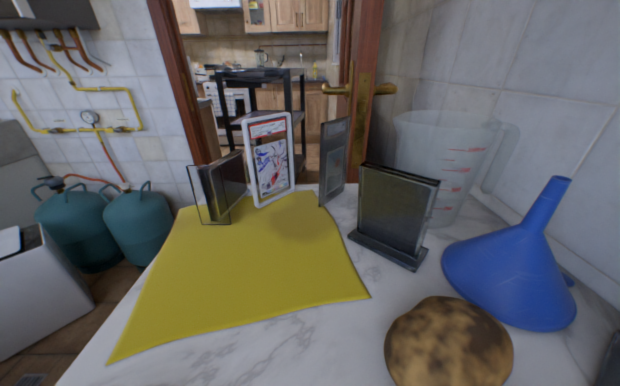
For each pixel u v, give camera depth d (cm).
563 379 17.0
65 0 87.3
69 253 125.7
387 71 82.8
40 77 112.1
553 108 27.2
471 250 24.2
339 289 24.0
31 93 115.7
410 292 23.7
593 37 23.3
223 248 29.7
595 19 23.1
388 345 16.6
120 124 124.0
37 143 129.1
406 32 66.7
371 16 35.9
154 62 109.1
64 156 133.2
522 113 31.2
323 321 21.2
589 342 19.2
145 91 115.6
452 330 15.3
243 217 35.7
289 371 17.8
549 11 27.5
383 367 17.9
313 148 335.2
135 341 19.8
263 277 25.6
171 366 18.2
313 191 42.5
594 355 18.4
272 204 38.9
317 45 330.1
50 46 90.6
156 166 136.8
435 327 15.8
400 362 15.2
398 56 72.7
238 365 18.2
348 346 19.3
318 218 35.0
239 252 29.0
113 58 108.1
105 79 112.7
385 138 86.1
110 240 136.1
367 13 35.8
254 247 29.8
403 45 69.0
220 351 19.1
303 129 242.2
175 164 136.2
